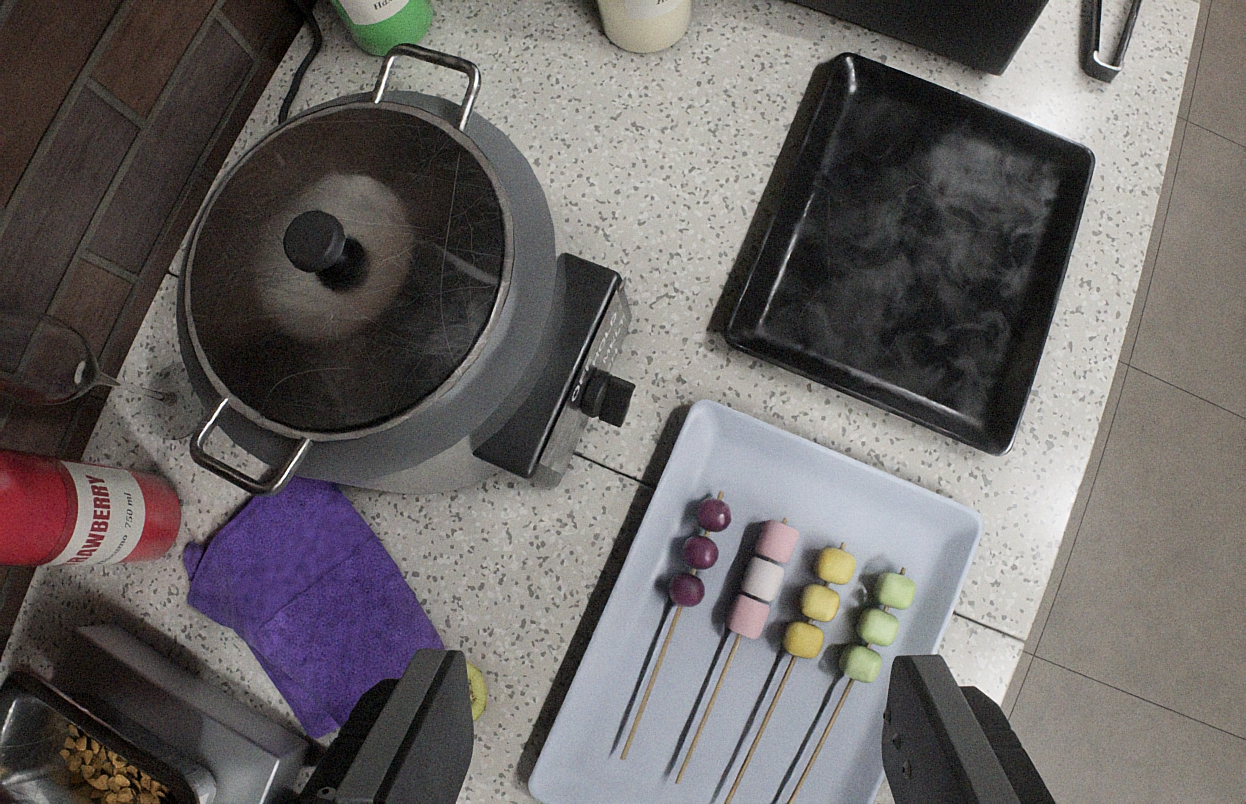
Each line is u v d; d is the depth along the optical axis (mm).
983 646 514
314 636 514
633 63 613
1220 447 1365
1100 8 567
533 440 465
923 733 100
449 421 433
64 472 462
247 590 523
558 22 626
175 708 505
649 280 580
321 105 479
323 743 541
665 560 539
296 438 419
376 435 433
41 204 497
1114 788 1276
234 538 543
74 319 566
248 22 616
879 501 531
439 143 438
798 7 611
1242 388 1379
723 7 616
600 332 480
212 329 430
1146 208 557
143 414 598
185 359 456
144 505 532
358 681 504
